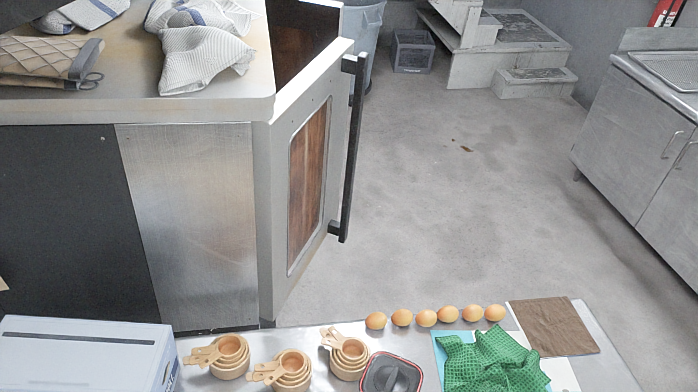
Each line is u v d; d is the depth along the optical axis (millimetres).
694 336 2528
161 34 1062
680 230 2602
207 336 1260
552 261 2846
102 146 961
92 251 1124
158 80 968
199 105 942
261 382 1178
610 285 2744
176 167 1021
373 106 4002
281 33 1631
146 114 939
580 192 3371
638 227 2866
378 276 2645
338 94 1355
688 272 2578
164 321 1321
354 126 1392
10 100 873
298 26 1595
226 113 967
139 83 952
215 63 973
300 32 1613
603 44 4025
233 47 1005
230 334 1190
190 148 998
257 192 1123
